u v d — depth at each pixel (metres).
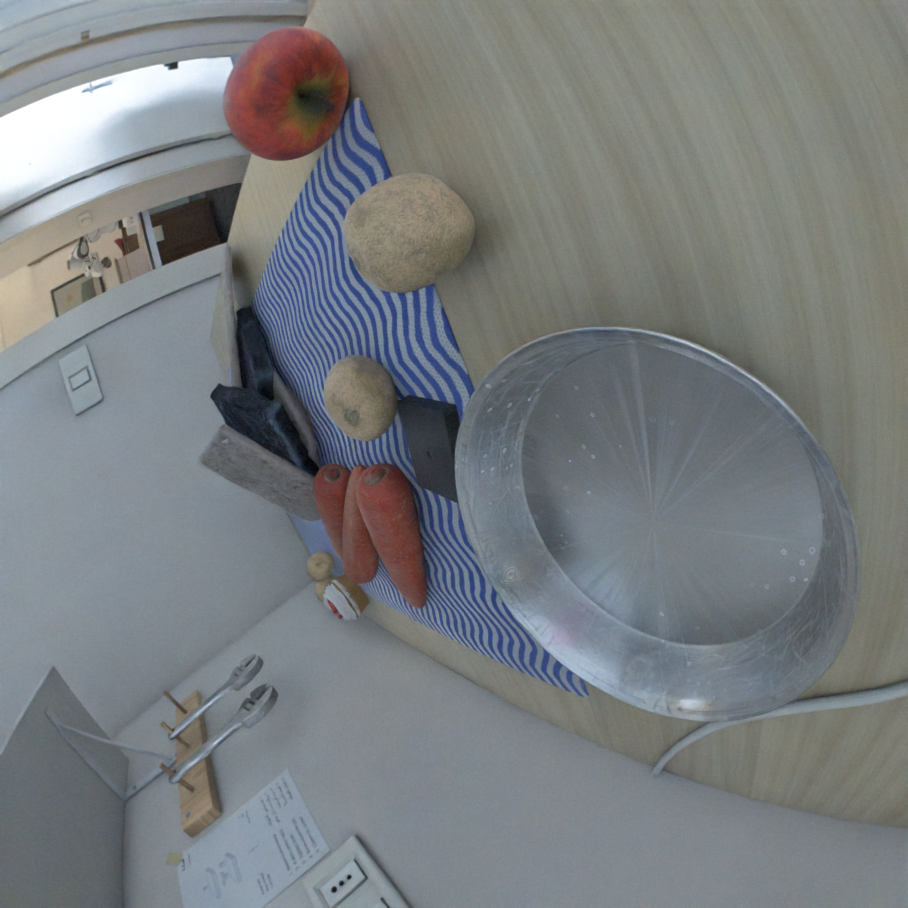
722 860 0.160
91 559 0.521
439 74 0.115
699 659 0.145
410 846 0.253
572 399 0.141
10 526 0.388
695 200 0.090
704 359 0.077
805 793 0.148
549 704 0.309
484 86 0.109
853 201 0.060
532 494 0.180
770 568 0.113
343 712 0.440
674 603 0.150
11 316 1.515
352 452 0.331
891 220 0.054
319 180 0.194
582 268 0.126
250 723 0.384
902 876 0.072
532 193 0.123
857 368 0.078
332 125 0.143
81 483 0.515
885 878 0.080
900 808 0.097
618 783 0.251
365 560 0.362
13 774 0.141
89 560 0.518
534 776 0.287
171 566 0.646
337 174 0.181
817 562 0.098
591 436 0.143
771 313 0.091
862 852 0.105
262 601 0.783
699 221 0.093
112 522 0.561
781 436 0.094
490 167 0.127
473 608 0.310
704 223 0.092
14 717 0.320
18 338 1.598
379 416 0.208
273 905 0.202
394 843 0.258
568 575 0.190
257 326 0.344
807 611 0.100
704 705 0.127
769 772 0.164
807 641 0.093
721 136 0.075
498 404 0.140
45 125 0.740
